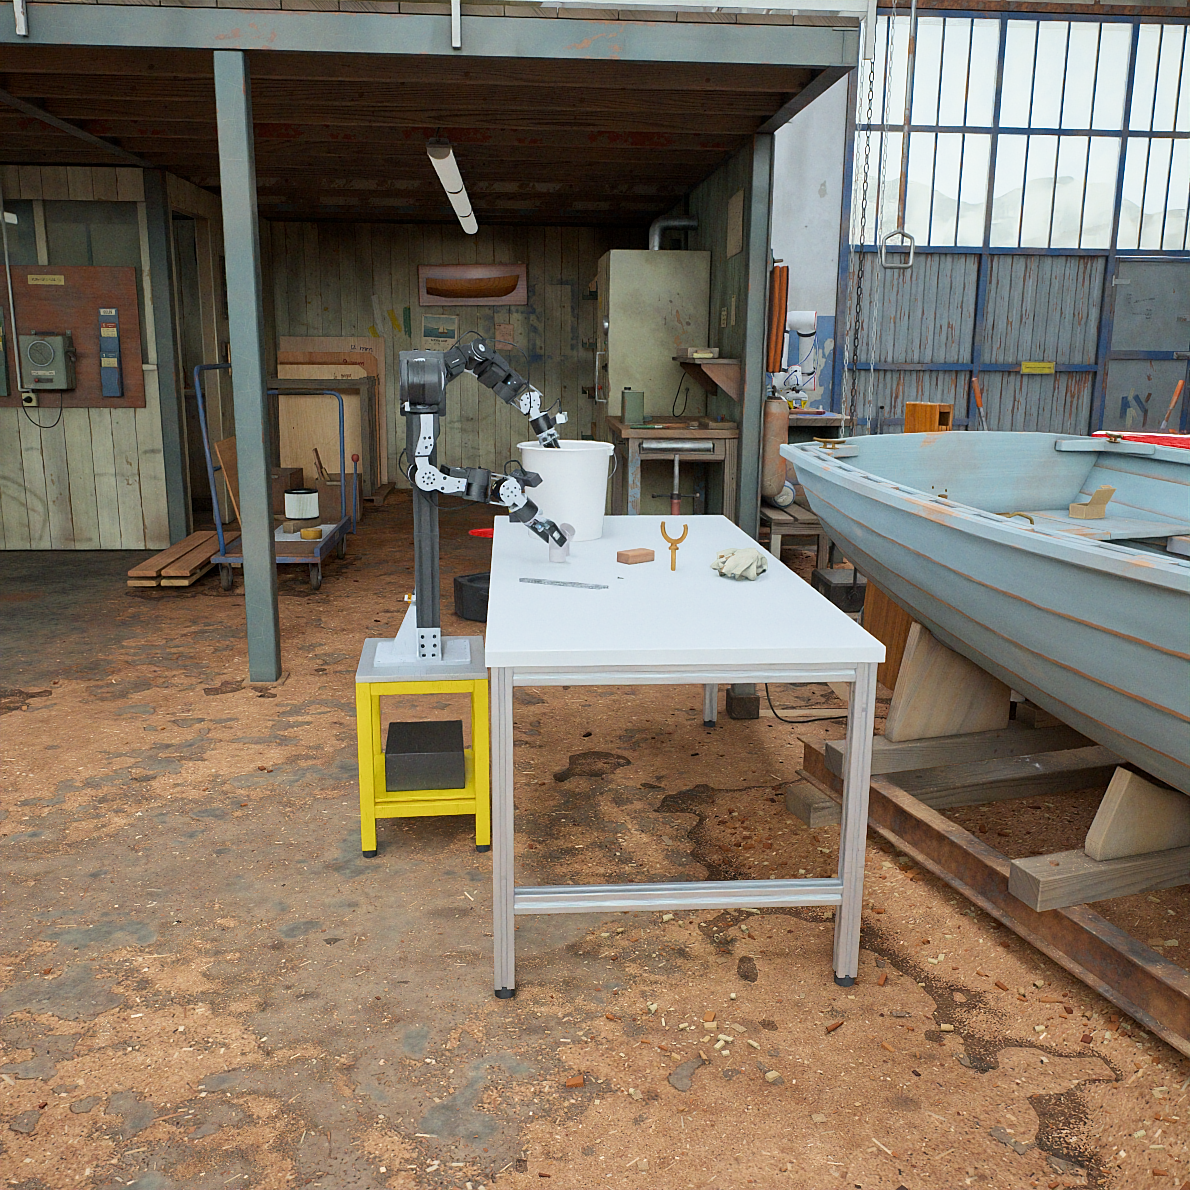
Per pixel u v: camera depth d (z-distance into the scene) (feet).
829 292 33.006
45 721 12.487
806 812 9.846
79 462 22.057
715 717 12.510
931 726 9.669
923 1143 6.024
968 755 9.762
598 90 15.290
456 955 7.819
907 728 9.589
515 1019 7.088
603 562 9.514
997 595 7.350
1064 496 11.775
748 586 8.631
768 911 8.470
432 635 9.430
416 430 8.585
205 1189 5.646
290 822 9.943
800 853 9.317
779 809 10.146
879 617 12.540
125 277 21.326
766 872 9.031
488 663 6.780
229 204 12.684
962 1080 6.537
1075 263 33.104
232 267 12.831
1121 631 6.206
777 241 32.589
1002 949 7.915
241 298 12.910
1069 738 10.100
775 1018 7.127
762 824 9.863
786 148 32.051
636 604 8.000
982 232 32.714
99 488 22.192
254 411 13.192
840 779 9.881
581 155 19.639
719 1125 6.147
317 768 11.201
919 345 33.307
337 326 31.045
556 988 7.433
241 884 8.805
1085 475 11.808
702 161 19.801
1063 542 6.322
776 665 6.960
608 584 8.651
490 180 22.409
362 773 9.108
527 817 10.098
